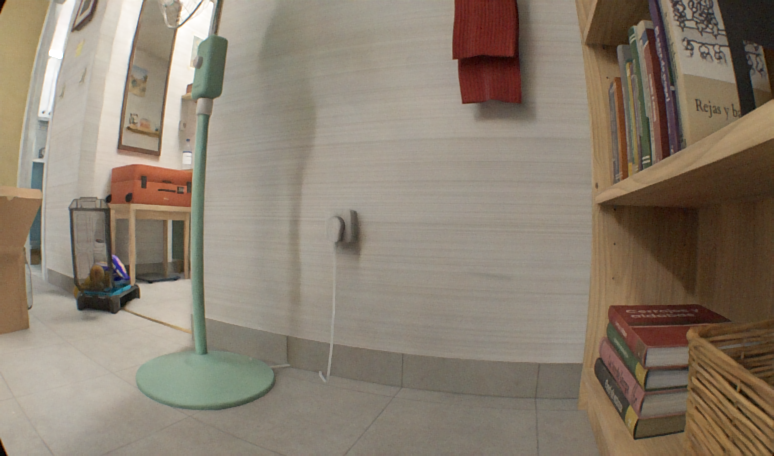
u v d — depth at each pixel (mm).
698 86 314
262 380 876
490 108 879
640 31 457
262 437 641
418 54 934
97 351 880
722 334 301
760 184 271
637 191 461
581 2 737
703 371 258
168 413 655
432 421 750
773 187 271
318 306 1015
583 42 740
